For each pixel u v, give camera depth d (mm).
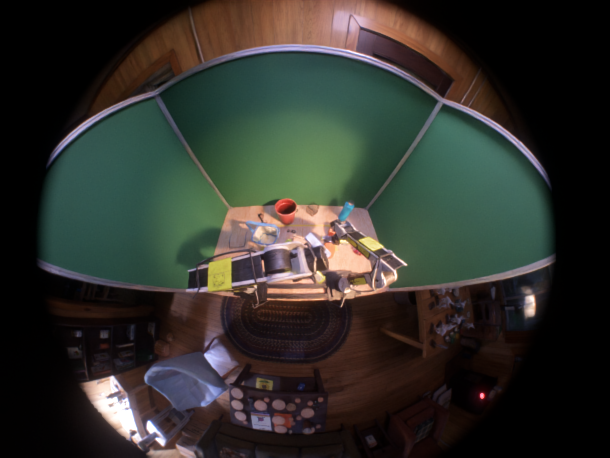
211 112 288
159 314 1058
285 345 1080
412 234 496
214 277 205
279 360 992
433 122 220
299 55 143
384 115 299
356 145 468
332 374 906
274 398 540
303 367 960
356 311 1255
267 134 434
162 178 315
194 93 193
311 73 201
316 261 224
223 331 1108
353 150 497
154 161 254
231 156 519
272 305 1290
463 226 221
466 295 579
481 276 142
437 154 269
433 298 633
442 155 247
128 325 551
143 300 1095
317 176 685
